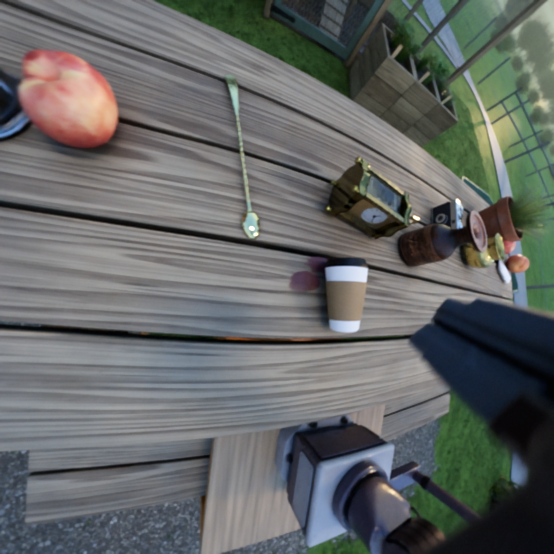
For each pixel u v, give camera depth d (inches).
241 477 15.82
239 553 32.31
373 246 15.05
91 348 7.44
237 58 11.97
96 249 7.91
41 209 7.36
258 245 12.11
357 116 16.54
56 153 7.39
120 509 14.51
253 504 15.86
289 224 12.22
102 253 8.01
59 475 13.07
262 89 12.53
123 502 14.71
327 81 58.37
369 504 10.48
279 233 11.88
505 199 19.83
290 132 13.11
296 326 11.70
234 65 11.80
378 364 14.10
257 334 10.72
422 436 59.03
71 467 13.55
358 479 11.99
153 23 9.67
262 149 12.03
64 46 7.65
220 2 44.61
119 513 25.75
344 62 63.30
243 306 10.59
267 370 10.71
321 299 12.58
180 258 9.50
